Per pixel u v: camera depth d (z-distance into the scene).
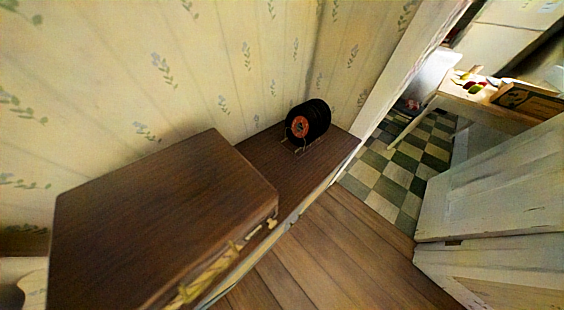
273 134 0.631
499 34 1.547
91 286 0.156
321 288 0.801
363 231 1.025
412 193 1.263
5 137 0.213
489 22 1.551
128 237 0.192
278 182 0.468
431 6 0.318
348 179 1.328
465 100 0.951
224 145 0.325
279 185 0.461
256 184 0.262
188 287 0.217
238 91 0.480
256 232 0.319
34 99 0.213
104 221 0.203
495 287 0.591
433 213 0.994
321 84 0.680
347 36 0.489
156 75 0.305
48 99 0.223
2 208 0.254
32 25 0.178
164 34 0.274
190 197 0.238
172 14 0.265
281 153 0.557
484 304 0.674
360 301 0.770
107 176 0.254
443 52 1.586
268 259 0.882
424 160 1.562
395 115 2.212
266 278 0.818
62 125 0.250
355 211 1.118
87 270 0.165
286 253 0.910
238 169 0.283
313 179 0.484
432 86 1.847
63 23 0.193
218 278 0.298
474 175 0.909
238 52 0.398
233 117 0.535
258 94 0.550
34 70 0.198
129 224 0.203
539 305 0.500
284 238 0.969
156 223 0.207
